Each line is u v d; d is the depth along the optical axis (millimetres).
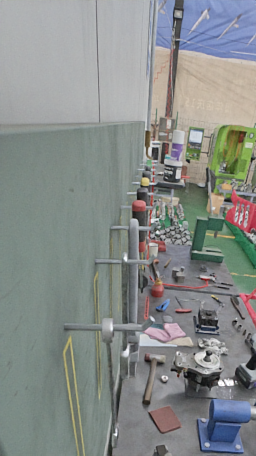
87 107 339
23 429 176
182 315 1676
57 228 209
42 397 207
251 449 1017
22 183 148
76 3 273
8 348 147
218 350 1382
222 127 8810
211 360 1133
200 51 9270
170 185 1583
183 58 9375
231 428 956
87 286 333
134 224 473
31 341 177
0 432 146
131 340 601
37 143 164
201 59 9391
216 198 7483
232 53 9293
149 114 1353
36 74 199
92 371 421
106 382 620
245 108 10111
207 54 9306
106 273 479
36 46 196
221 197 7468
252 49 9242
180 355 1143
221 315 1730
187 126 10414
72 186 238
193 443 1009
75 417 326
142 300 1760
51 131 184
